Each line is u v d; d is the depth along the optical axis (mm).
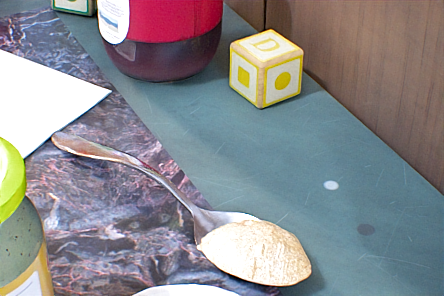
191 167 505
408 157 515
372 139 529
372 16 506
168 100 559
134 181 491
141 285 427
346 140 528
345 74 550
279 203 481
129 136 524
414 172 505
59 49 604
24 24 632
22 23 633
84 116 540
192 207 455
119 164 503
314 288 431
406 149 514
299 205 480
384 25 498
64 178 492
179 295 419
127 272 434
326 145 524
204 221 453
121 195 481
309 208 478
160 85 573
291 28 594
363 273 439
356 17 521
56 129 524
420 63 479
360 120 550
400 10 481
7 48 604
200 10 540
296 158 513
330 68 564
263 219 471
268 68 535
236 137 529
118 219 465
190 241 453
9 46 607
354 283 434
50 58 594
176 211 471
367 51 521
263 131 534
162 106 554
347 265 444
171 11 530
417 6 466
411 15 473
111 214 468
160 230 459
